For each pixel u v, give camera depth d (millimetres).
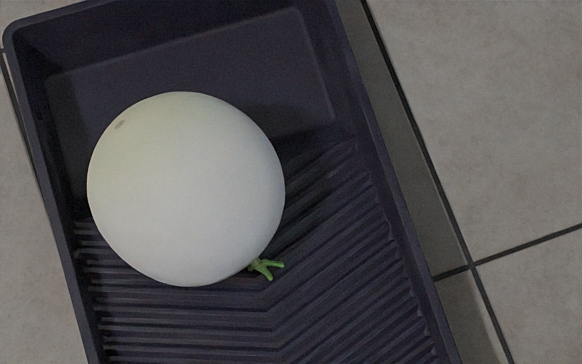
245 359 1086
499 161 1197
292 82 1216
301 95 1212
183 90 1213
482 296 1164
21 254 1171
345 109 1170
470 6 1241
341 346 1090
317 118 1206
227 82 1216
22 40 1155
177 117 1009
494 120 1208
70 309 1157
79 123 1204
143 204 994
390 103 1213
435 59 1225
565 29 1234
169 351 1088
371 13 1239
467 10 1239
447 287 1164
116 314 1104
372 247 1122
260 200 1018
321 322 1093
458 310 1158
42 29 1152
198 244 1004
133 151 1001
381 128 1206
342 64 1143
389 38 1231
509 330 1153
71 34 1171
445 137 1204
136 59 1222
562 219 1182
